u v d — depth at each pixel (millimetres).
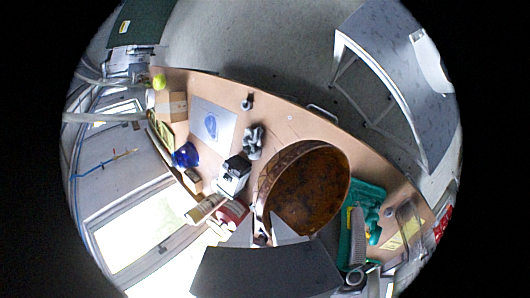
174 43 1675
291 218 173
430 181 400
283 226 104
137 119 847
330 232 169
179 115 456
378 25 86
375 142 820
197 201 624
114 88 1752
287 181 182
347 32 144
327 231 173
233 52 1196
